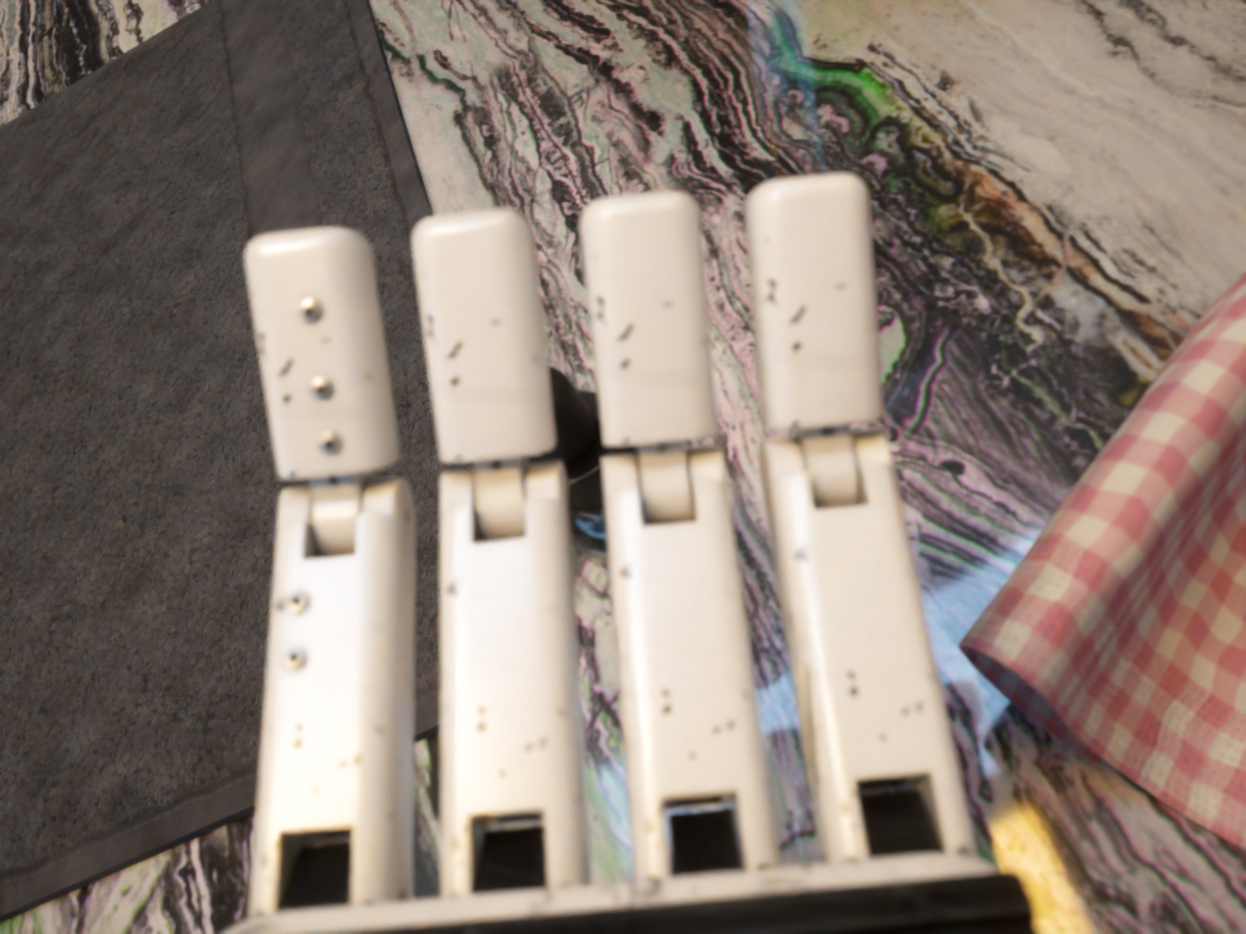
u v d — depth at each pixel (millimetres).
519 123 334
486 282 116
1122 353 224
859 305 116
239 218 358
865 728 105
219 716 260
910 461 230
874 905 83
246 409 310
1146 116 251
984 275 246
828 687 107
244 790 247
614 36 338
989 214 254
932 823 104
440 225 115
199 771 254
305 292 116
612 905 89
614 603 114
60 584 303
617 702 228
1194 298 224
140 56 440
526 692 109
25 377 359
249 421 307
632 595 113
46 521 319
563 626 113
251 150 375
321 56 388
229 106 395
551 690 109
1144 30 263
